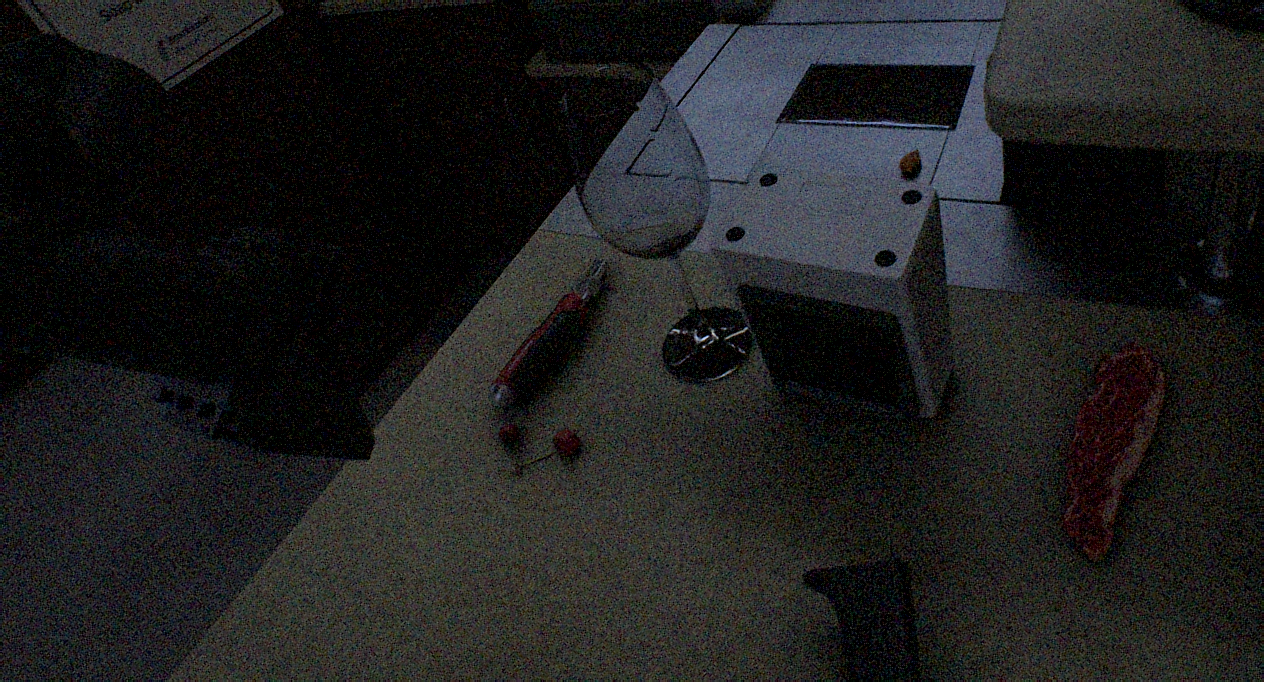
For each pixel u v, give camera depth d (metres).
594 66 1.404
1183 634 0.334
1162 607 0.345
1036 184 0.578
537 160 1.669
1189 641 0.331
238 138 1.553
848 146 0.719
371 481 0.539
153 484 1.775
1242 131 0.305
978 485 0.423
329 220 1.758
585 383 0.568
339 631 0.447
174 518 1.668
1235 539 0.359
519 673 0.401
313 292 0.353
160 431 1.929
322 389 0.370
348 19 1.657
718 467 0.480
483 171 1.791
